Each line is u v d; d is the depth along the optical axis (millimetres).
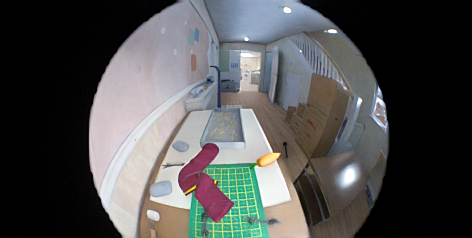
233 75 4183
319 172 693
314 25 532
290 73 2276
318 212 620
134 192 215
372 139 677
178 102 703
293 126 2024
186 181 325
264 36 2199
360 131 982
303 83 1864
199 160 416
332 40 810
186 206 262
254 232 209
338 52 919
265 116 2494
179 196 285
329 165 738
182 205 261
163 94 477
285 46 2023
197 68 1063
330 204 441
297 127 1881
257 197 301
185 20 330
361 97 845
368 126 791
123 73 125
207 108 1100
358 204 487
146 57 218
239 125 631
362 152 1007
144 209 200
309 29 795
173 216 222
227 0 362
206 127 553
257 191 319
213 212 249
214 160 426
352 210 490
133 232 89
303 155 1476
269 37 2212
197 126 631
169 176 342
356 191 407
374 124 579
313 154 1330
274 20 968
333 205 424
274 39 2314
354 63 592
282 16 704
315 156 1371
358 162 684
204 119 706
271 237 192
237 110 785
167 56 393
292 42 1641
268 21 1081
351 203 595
